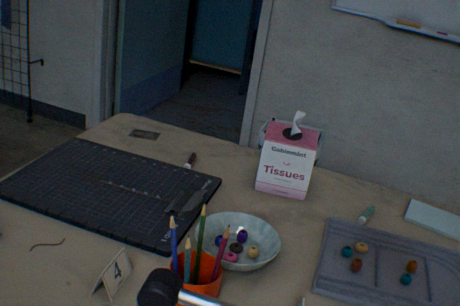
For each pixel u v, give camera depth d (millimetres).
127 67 2802
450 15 1898
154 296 279
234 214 830
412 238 904
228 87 4048
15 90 2919
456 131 2088
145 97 3150
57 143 2609
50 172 896
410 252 843
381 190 1076
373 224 932
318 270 754
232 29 3747
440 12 1908
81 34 2581
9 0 2484
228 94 3872
